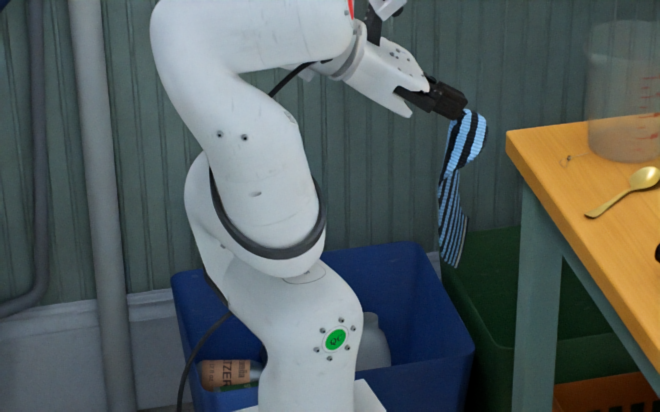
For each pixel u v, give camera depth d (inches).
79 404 122.03
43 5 106.95
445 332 113.42
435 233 122.45
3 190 112.75
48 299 117.72
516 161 83.91
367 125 116.70
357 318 61.66
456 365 106.93
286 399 62.62
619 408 112.61
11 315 117.49
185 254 118.48
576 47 117.46
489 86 117.41
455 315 111.08
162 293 119.51
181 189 115.83
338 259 118.24
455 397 108.52
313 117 115.41
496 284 122.04
